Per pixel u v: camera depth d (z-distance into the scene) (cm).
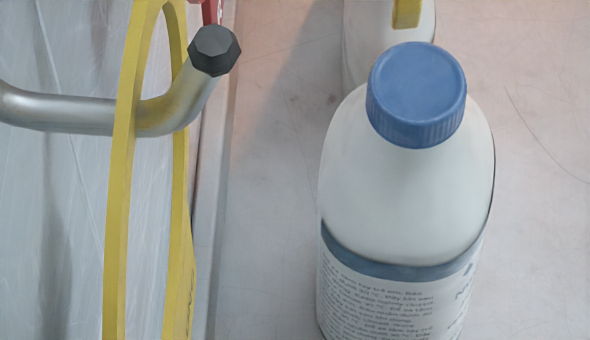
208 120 86.9
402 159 69.4
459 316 80.7
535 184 90.6
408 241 71.3
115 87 55.0
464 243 72.1
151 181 66.4
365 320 78.6
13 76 38.1
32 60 40.3
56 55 43.6
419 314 77.1
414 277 73.2
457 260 72.7
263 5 96.3
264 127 92.4
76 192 48.0
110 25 53.0
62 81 44.7
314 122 92.5
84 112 31.6
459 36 95.2
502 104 93.0
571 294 87.4
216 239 84.2
